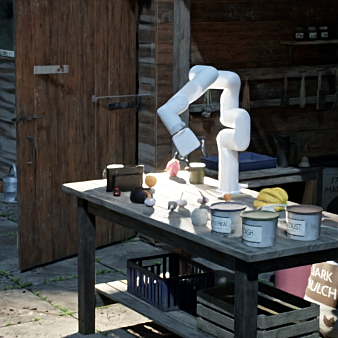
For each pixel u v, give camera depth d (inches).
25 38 240.71
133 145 278.23
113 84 268.36
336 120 305.51
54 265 257.01
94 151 265.44
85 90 259.79
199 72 185.45
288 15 289.10
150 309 193.07
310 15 293.45
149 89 271.64
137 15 401.01
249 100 283.13
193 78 184.22
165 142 273.21
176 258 207.93
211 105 275.59
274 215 157.49
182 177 212.74
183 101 179.18
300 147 299.50
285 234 164.86
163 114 178.02
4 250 271.00
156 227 179.62
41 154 249.65
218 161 276.97
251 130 288.57
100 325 212.24
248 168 268.02
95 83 262.58
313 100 296.87
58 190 256.13
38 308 223.03
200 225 169.62
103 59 263.97
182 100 179.16
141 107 275.50
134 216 180.66
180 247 173.48
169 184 205.18
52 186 254.18
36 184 249.51
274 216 156.81
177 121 178.18
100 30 261.70
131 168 197.55
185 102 179.34
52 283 241.65
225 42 278.89
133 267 200.71
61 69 247.82
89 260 203.72
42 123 248.64
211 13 274.71
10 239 282.52
